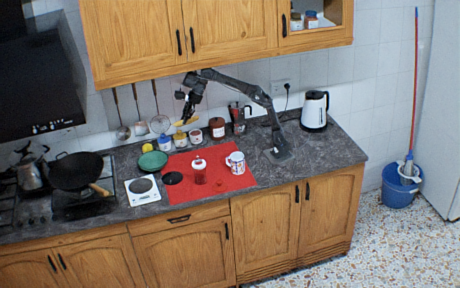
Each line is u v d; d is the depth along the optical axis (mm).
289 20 2057
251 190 2209
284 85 2604
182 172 2348
